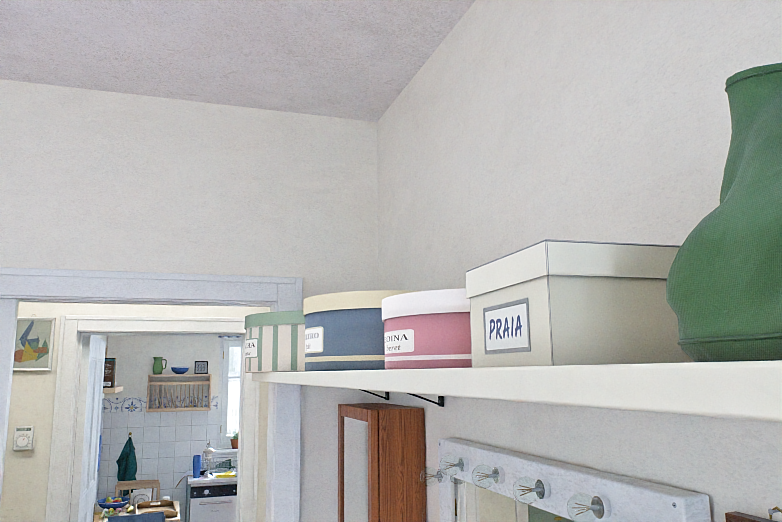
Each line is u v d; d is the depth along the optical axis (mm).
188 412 6571
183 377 6618
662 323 650
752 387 276
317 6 1592
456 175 1637
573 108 1158
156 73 1937
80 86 2018
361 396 2145
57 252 1931
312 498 2041
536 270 642
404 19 1656
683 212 894
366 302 1260
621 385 356
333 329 1287
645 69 981
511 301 700
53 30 1689
